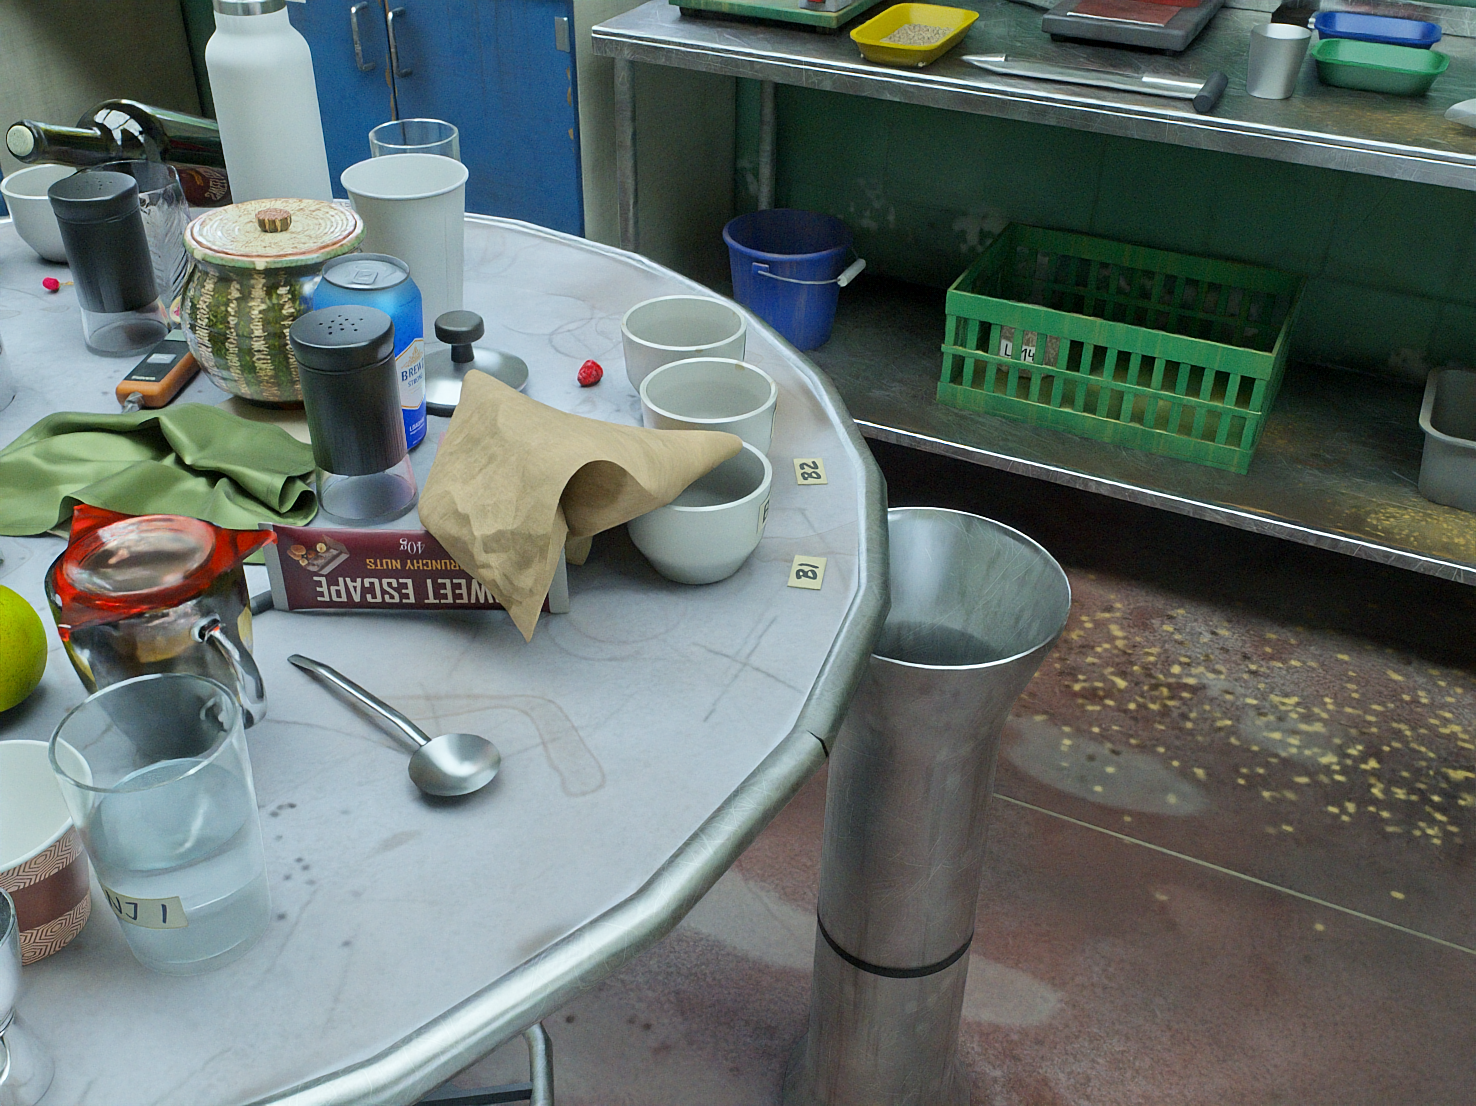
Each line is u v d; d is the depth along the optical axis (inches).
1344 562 96.90
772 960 68.42
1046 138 100.59
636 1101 62.02
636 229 91.87
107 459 36.04
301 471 35.71
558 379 40.87
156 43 126.92
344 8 92.60
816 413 39.41
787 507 35.44
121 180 40.17
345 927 24.32
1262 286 92.75
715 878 25.84
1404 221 93.04
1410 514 82.78
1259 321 100.51
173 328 43.23
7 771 24.24
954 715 44.94
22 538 33.84
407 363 35.57
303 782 27.20
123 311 40.93
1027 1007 66.38
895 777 47.69
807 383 40.88
